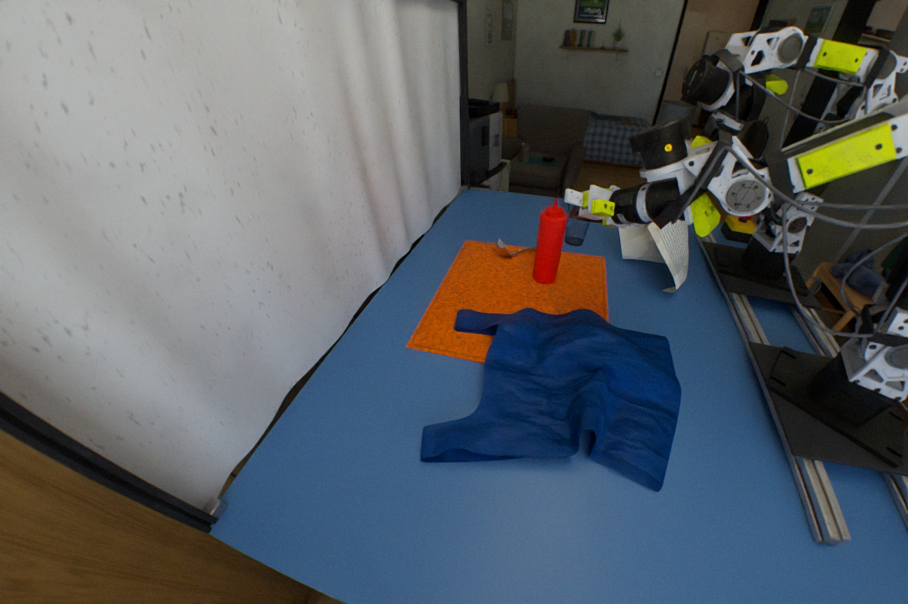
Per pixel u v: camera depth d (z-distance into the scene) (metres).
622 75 3.984
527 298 0.690
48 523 0.273
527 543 0.363
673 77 5.563
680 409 0.492
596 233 0.913
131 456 0.283
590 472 0.424
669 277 0.756
